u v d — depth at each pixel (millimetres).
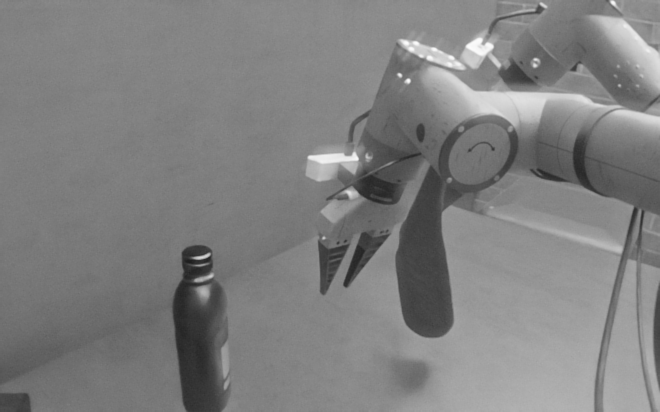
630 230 444
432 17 1691
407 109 538
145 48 943
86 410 752
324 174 672
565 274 1211
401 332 989
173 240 1114
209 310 707
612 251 1458
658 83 593
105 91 904
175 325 716
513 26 2039
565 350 938
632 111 440
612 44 613
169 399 793
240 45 1116
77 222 926
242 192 1238
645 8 1705
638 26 1740
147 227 1053
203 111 1088
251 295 1088
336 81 1397
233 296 1081
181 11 979
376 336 975
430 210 850
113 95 919
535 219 1612
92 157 919
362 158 622
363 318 1028
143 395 796
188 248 717
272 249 1373
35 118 815
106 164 945
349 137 699
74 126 875
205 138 1111
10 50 751
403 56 563
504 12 2046
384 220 687
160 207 1066
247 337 956
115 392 796
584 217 1619
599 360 381
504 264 1251
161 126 1018
